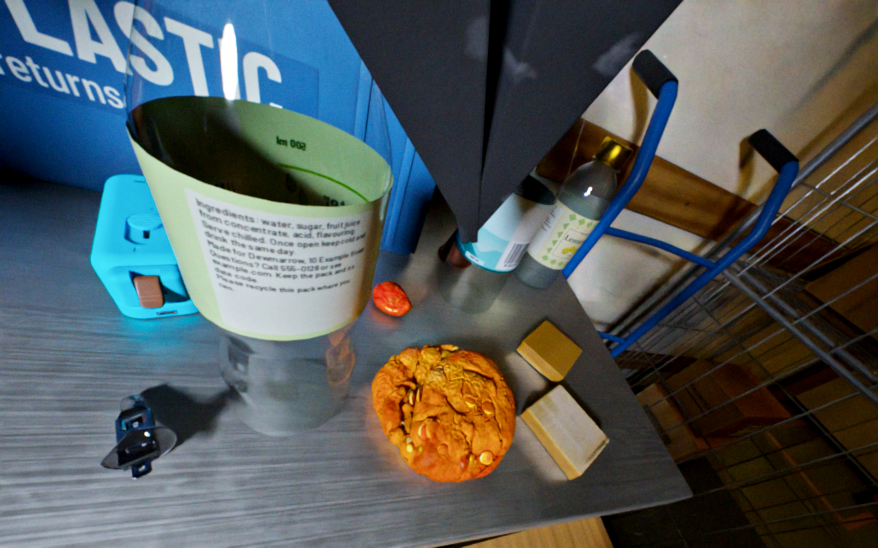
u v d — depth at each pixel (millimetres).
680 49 519
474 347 272
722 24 503
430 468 170
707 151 674
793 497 1616
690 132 634
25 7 160
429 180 267
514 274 388
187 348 181
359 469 171
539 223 235
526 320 329
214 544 131
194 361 178
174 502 135
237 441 159
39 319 163
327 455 170
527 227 231
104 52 177
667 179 687
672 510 1064
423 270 321
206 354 183
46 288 175
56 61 176
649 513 1021
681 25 494
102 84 186
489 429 191
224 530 135
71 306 173
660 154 660
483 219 61
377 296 254
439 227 399
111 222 168
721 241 748
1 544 111
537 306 357
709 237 854
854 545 1539
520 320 325
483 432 189
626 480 235
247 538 136
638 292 1028
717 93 584
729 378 1056
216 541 132
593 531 379
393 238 303
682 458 1116
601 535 380
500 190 54
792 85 597
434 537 163
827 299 643
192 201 69
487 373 222
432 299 295
